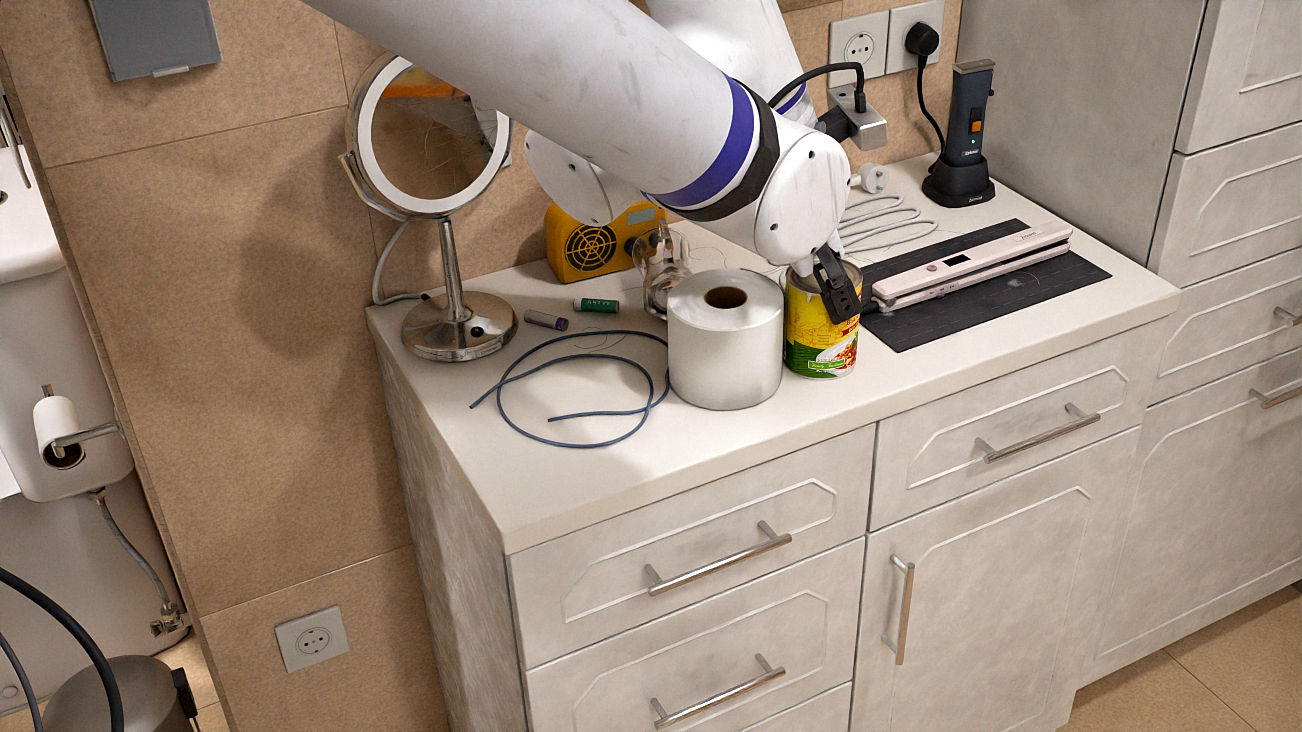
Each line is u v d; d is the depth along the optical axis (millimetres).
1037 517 1470
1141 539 1697
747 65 1013
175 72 1136
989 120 1581
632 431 1179
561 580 1145
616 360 1284
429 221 1371
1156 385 1518
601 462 1148
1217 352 1543
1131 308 1339
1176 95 1303
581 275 1409
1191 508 1718
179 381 1329
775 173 862
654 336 1312
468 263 1422
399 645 1679
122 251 1229
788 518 1254
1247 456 1717
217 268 1284
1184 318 1473
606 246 1400
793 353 1242
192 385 1339
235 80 1195
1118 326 1343
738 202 856
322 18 1204
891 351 1283
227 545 1466
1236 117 1325
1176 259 1405
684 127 783
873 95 1575
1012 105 1535
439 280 1416
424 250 1387
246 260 1294
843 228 1501
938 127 1631
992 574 1489
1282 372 1644
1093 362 1362
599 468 1141
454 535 1307
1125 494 1616
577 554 1138
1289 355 1630
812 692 1437
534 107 717
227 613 1517
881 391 1226
